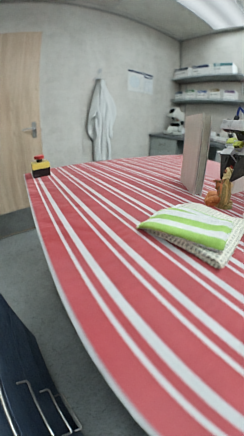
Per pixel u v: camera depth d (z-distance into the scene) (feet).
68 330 2.663
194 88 6.445
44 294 3.333
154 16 3.756
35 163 1.880
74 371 1.987
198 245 0.752
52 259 0.729
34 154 4.639
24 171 4.673
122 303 0.550
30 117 4.057
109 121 5.826
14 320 1.616
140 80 5.868
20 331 1.620
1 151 3.992
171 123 7.147
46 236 0.882
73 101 4.993
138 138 7.168
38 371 1.368
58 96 4.628
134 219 1.062
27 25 2.614
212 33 4.177
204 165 1.332
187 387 0.290
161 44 5.349
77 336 2.576
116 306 0.539
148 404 0.259
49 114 4.772
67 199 1.326
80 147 5.947
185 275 0.662
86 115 5.498
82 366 2.084
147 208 1.201
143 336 0.441
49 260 0.721
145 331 0.457
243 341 0.380
